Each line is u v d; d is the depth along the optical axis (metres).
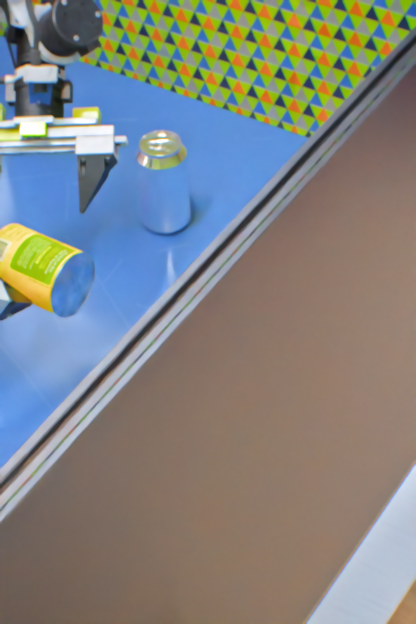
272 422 1.082
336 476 1.278
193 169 1.883
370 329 1.204
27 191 1.874
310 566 1.315
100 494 0.869
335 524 1.334
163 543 0.986
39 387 1.617
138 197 1.849
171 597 1.038
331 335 1.124
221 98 1.967
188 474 0.978
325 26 1.772
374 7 1.706
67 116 1.989
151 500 0.940
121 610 0.966
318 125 1.892
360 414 1.270
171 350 0.880
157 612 1.025
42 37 1.503
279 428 1.100
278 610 1.281
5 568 0.799
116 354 0.861
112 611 0.954
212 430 0.985
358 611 1.933
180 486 0.973
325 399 1.170
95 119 1.532
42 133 1.526
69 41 1.473
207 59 1.933
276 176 0.974
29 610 0.845
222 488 1.043
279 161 1.884
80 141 1.531
